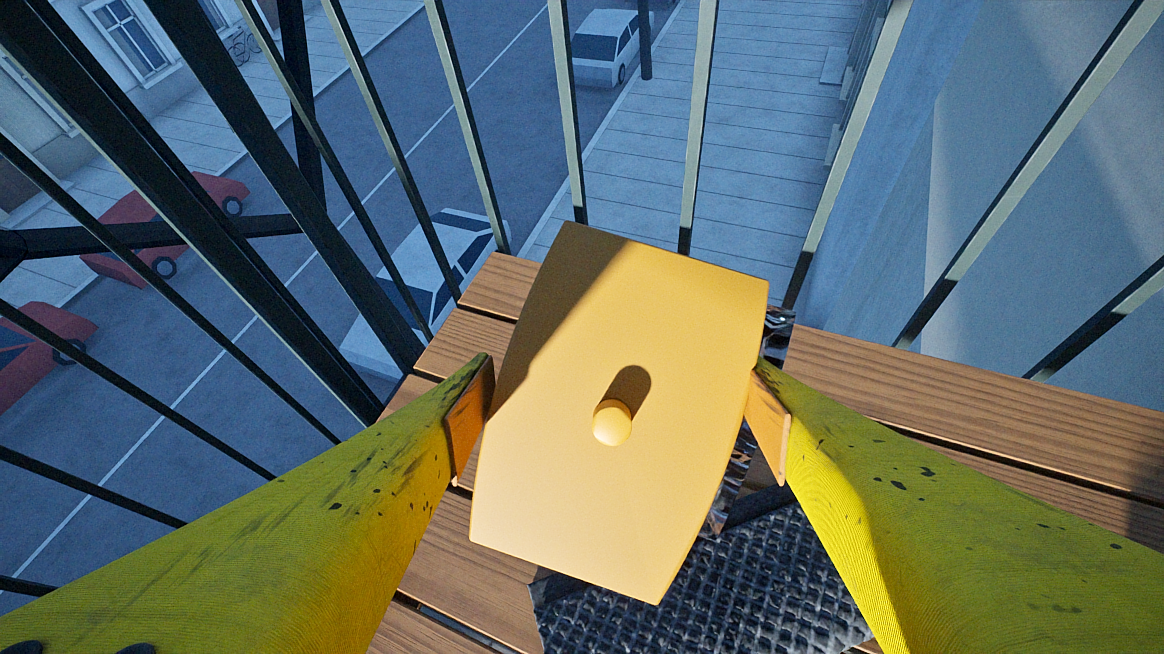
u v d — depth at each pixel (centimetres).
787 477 10.5
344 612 6.6
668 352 12.9
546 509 13.5
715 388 12.8
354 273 93.8
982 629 5.3
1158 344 136.5
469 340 46.0
